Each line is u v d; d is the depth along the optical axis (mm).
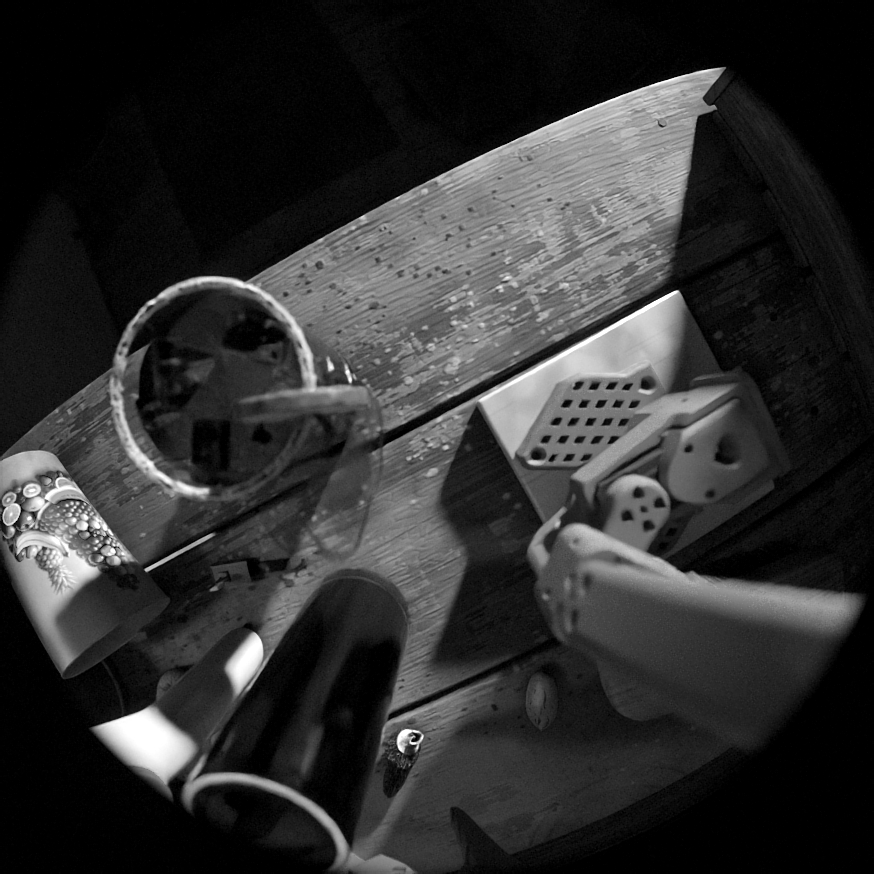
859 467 239
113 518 251
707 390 171
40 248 813
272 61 1113
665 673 63
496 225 242
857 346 218
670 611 70
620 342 225
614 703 201
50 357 748
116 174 1026
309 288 245
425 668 248
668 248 240
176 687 175
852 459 241
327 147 1113
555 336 243
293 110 1115
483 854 146
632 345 225
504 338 243
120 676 254
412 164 1113
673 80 237
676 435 159
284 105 1114
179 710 162
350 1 1105
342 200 1120
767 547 242
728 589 61
